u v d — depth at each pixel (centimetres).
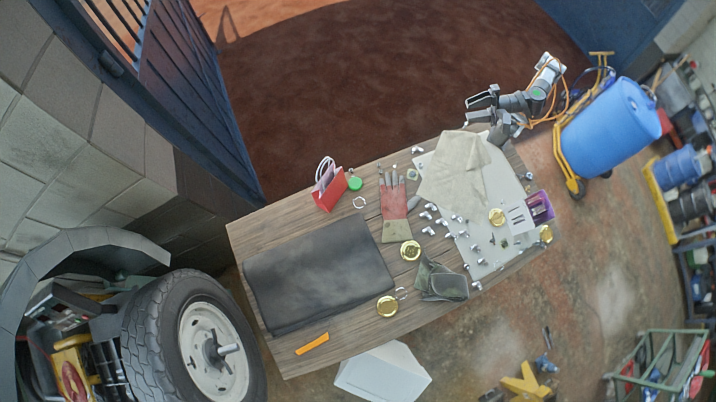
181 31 112.6
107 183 43.3
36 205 29.0
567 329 146.7
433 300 81.0
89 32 27.3
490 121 69.7
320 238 82.6
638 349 120.5
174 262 110.2
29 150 19.9
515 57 220.0
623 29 149.7
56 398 49.9
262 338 148.5
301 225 88.2
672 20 79.6
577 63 227.5
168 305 65.7
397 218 87.7
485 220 88.7
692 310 120.8
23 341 70.8
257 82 205.2
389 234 86.0
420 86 202.8
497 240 86.7
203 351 76.2
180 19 118.0
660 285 149.5
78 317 46.7
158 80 68.2
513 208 82.3
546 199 76.4
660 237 164.3
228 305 105.5
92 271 52.0
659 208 171.0
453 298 78.0
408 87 202.2
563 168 175.4
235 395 78.8
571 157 166.0
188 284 82.4
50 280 53.7
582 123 146.2
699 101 126.1
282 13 236.6
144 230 70.8
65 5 16.6
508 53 221.2
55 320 41.0
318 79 204.5
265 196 175.6
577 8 196.8
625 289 152.0
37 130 19.3
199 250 111.9
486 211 89.7
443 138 97.7
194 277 88.8
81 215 44.4
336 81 203.7
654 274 153.5
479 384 139.1
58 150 26.3
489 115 67.8
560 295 154.5
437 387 139.8
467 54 216.9
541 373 138.2
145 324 54.0
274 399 136.4
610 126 118.6
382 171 92.1
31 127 17.7
